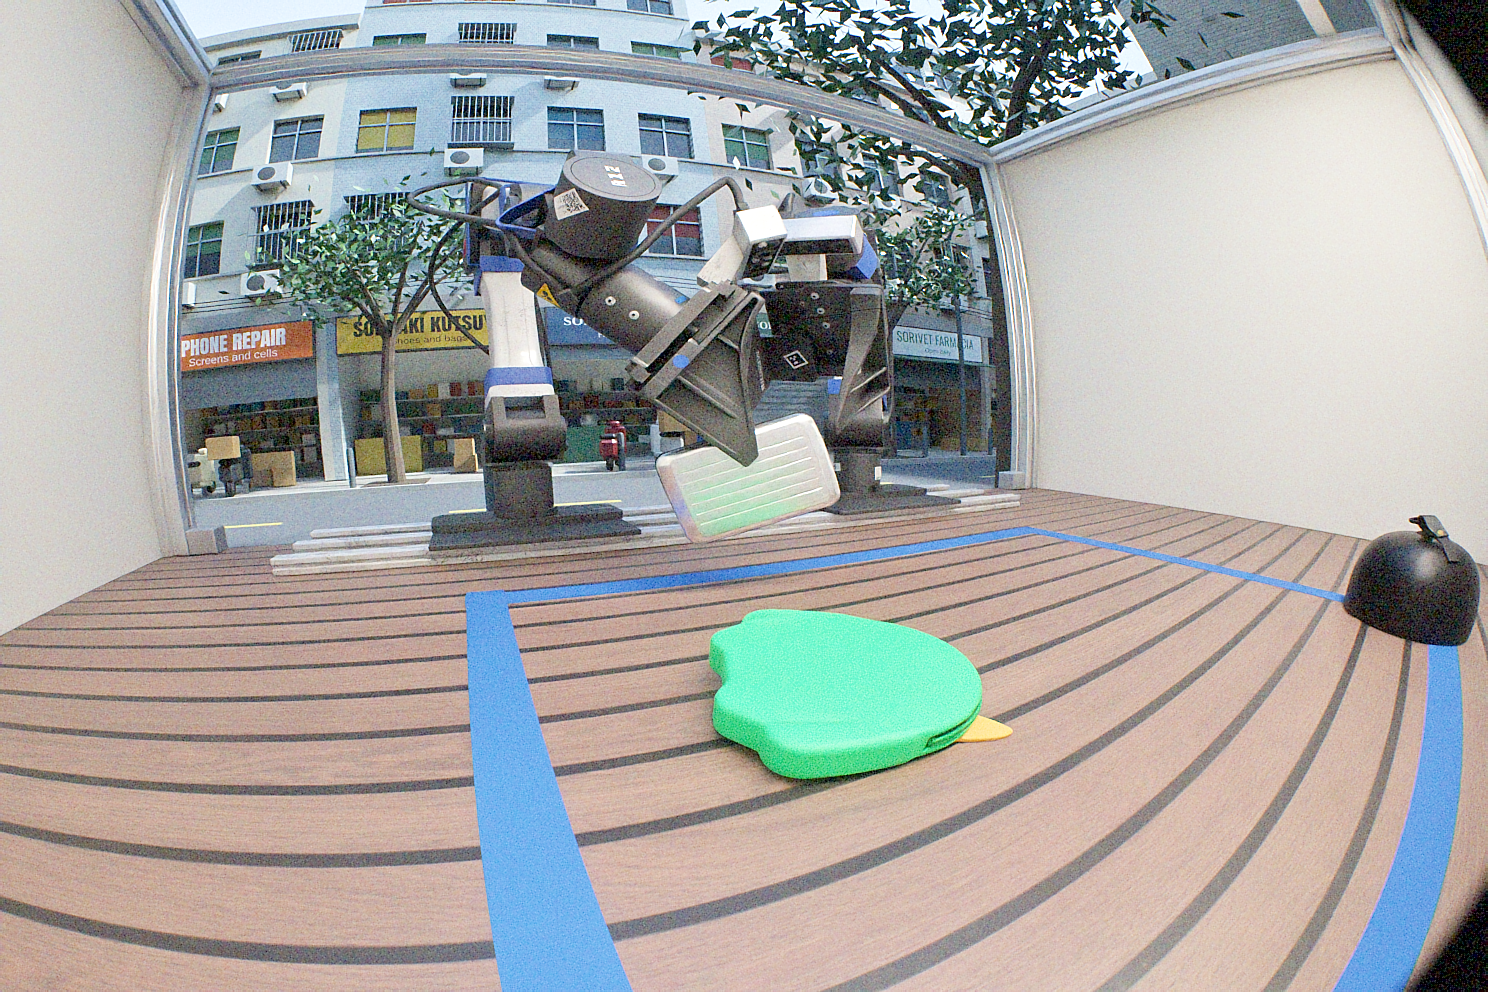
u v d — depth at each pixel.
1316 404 0.350
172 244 0.486
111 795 0.132
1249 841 0.069
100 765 0.148
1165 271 0.538
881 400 0.629
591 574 0.459
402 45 0.496
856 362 0.364
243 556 0.555
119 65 0.282
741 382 0.324
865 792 0.155
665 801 0.162
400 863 0.128
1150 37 2.134
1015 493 0.821
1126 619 0.258
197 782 0.153
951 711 0.171
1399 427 0.225
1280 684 0.137
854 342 0.364
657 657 0.285
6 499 0.288
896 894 0.105
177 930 0.081
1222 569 0.309
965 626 0.289
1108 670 0.203
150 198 0.455
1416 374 0.183
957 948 0.080
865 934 0.093
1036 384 0.842
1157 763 0.126
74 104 0.251
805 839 0.135
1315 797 0.067
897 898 0.104
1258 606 0.224
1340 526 0.328
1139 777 0.122
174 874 0.103
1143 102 0.408
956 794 0.144
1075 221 0.666
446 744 0.200
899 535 0.551
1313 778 0.075
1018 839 0.114
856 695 0.185
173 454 0.537
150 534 0.527
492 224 0.323
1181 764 0.120
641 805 0.160
